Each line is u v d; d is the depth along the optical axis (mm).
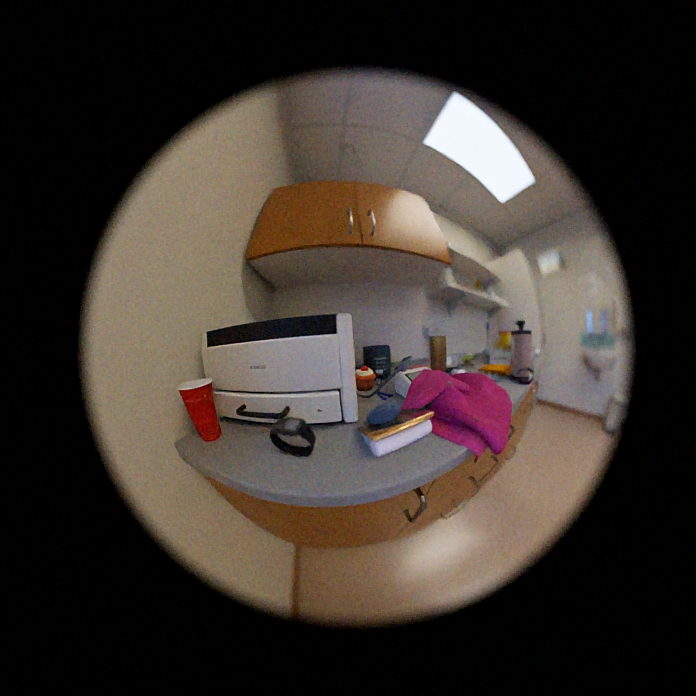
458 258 634
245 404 181
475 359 628
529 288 448
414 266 509
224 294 261
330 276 596
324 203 336
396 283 719
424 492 135
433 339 428
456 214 792
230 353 179
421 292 758
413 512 142
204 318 191
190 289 126
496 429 104
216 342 172
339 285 679
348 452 153
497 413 139
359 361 712
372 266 526
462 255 586
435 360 427
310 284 654
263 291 519
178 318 105
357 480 103
